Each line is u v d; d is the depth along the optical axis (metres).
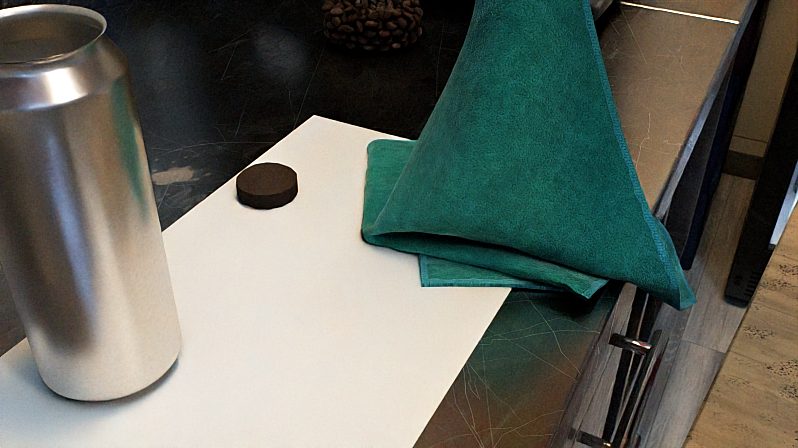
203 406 0.374
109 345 0.350
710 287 1.873
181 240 0.479
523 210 0.434
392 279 0.451
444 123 0.442
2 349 0.405
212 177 0.539
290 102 0.629
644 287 0.445
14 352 0.402
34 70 0.282
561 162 0.434
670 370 1.655
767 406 0.396
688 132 0.597
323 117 0.610
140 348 0.361
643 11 0.797
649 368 0.562
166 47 0.713
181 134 0.586
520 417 0.373
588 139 0.435
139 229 0.336
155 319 0.362
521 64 0.417
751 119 2.176
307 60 0.694
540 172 0.432
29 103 0.283
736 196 2.188
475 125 0.426
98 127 0.300
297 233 0.486
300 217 0.500
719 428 0.385
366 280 0.450
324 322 0.422
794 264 0.489
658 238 0.440
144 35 0.735
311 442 0.358
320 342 0.410
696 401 1.587
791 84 1.485
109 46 0.308
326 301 0.436
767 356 0.425
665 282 0.442
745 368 0.417
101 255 0.325
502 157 0.426
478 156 0.428
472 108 0.426
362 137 0.582
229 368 0.394
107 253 0.327
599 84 0.431
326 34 0.717
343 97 0.637
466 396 0.383
